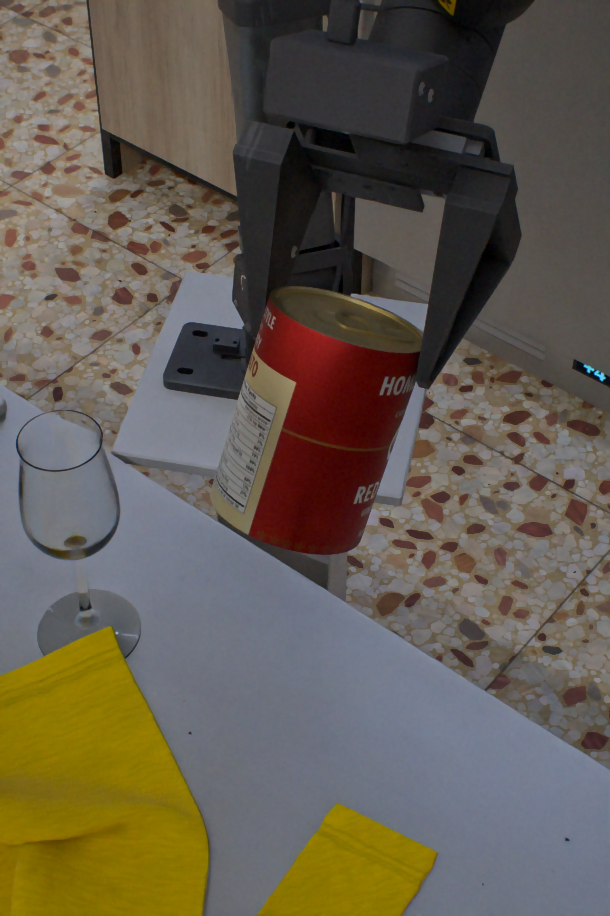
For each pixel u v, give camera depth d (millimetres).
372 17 2124
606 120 2026
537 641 2112
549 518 2273
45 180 2865
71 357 2517
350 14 634
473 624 2132
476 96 724
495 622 2135
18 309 2602
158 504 1070
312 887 862
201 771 917
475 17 688
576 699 2044
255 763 922
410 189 735
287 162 711
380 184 741
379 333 728
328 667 972
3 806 859
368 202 2422
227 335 1251
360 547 2230
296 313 723
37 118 3011
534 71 2057
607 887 866
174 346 1242
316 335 698
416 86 615
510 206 696
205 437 1182
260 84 1020
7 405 1140
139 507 1068
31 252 2712
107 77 2669
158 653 979
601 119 2030
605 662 2087
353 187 757
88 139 2961
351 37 638
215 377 1215
